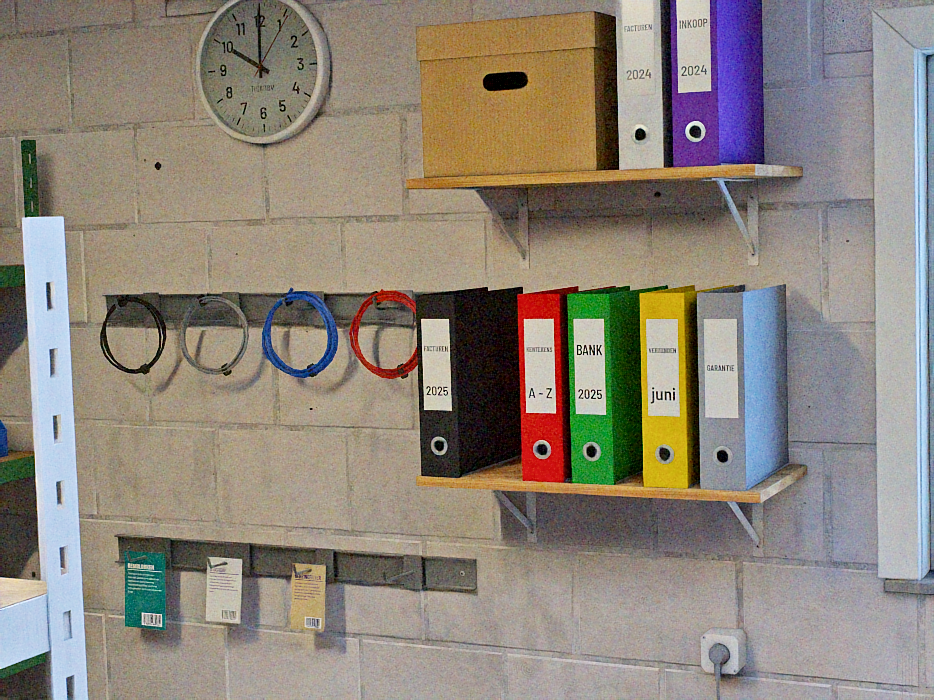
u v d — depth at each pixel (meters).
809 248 2.843
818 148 2.821
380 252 3.212
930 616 2.807
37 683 3.692
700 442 2.647
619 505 3.039
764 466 2.726
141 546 3.525
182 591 3.493
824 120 2.812
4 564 3.704
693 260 2.936
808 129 2.825
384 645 3.287
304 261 3.290
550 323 2.744
